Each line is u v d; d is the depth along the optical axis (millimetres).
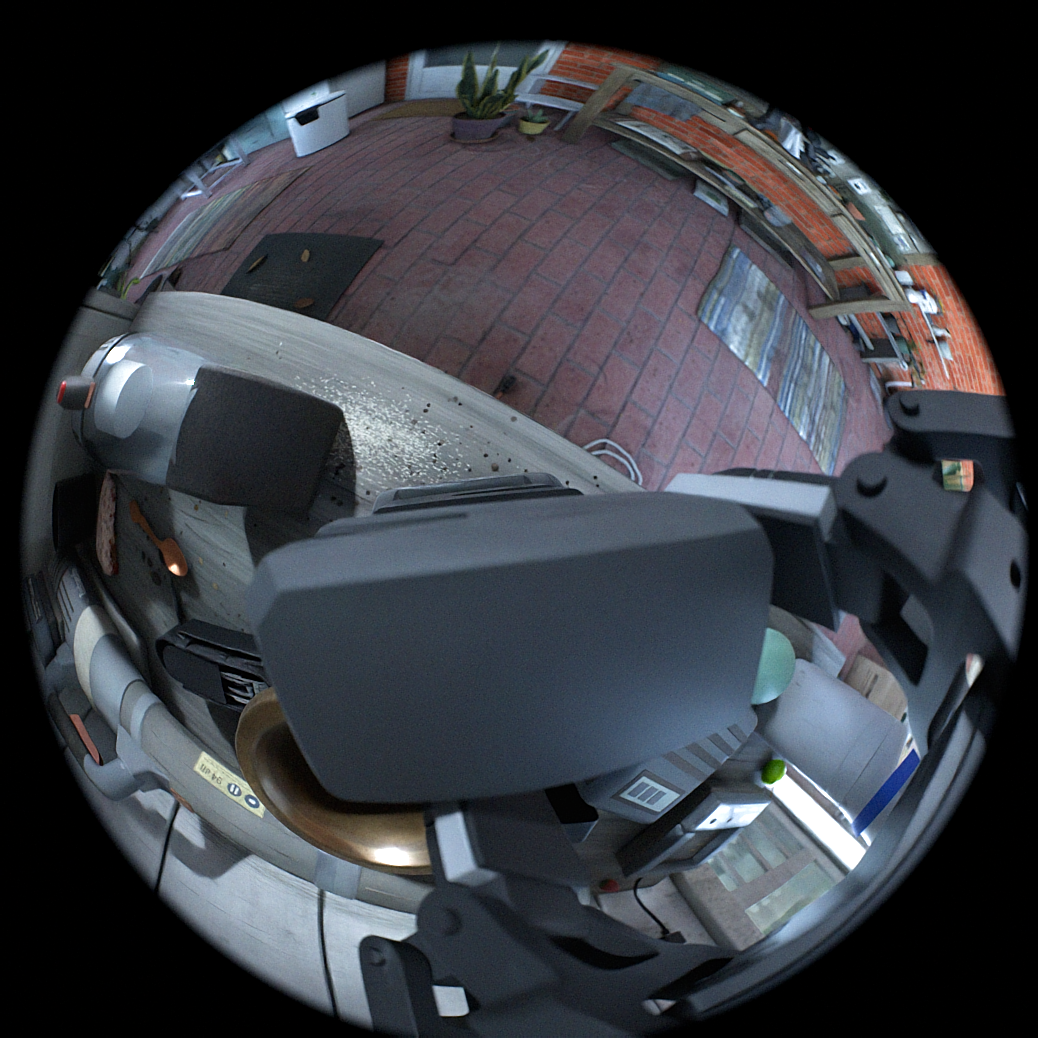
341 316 828
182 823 102
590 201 859
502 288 902
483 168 754
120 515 148
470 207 807
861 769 130
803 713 233
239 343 160
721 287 998
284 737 109
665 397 1050
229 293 675
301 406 150
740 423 1113
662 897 338
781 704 264
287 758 111
